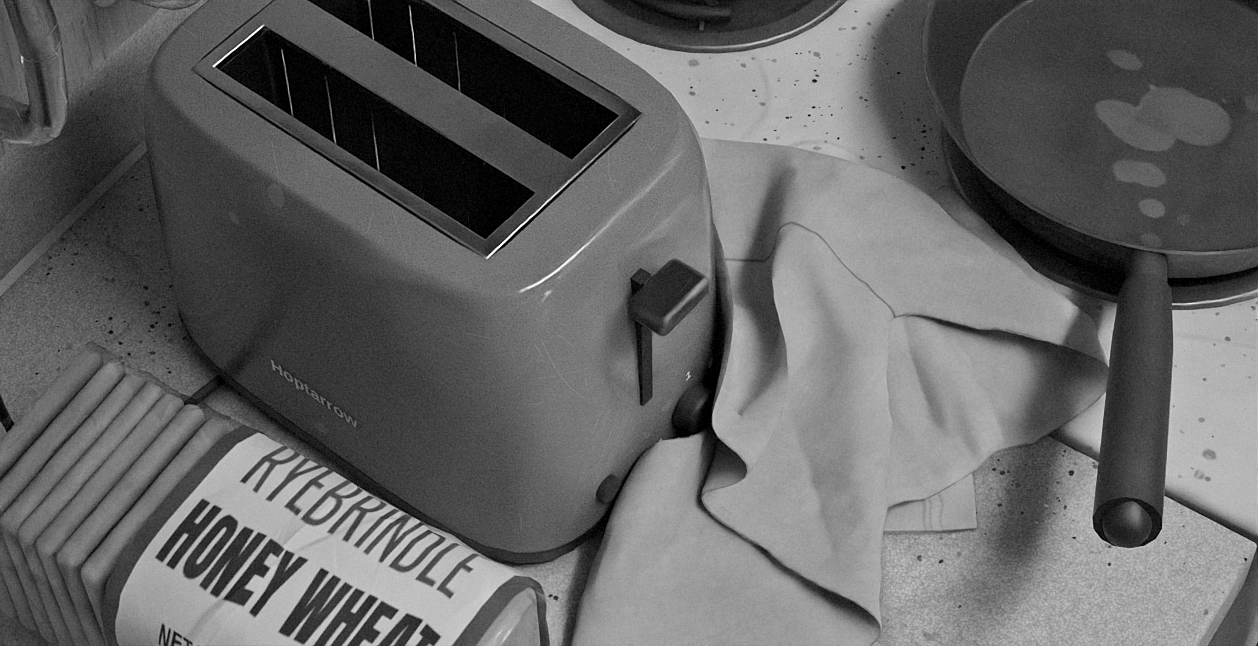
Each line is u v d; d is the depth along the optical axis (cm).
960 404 120.1
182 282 118.7
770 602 114.4
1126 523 104.6
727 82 135.0
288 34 111.0
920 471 118.7
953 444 119.5
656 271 107.8
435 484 113.2
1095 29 134.6
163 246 128.5
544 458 109.3
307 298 109.4
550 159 106.1
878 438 117.0
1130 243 119.6
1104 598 114.6
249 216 108.3
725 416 116.7
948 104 128.5
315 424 117.6
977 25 133.6
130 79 129.0
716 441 119.5
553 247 103.3
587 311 104.7
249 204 107.7
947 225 125.5
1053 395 121.6
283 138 107.2
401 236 103.8
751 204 128.9
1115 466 106.5
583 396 108.0
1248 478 118.6
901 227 125.7
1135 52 133.5
